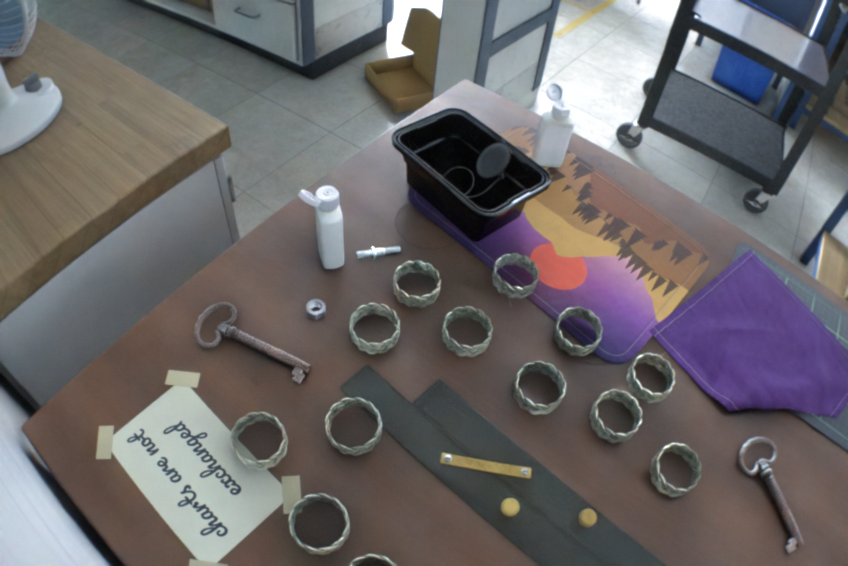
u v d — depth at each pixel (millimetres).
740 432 530
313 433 504
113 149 722
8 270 582
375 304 573
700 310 623
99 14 2846
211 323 565
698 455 513
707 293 640
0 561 196
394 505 470
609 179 750
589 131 2344
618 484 492
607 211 710
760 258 687
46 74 848
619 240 680
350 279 613
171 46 2581
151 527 433
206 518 445
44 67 864
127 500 444
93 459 462
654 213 717
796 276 677
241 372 535
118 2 2945
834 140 2663
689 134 2090
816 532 459
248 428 501
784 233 2086
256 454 486
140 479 457
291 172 2032
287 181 2001
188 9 2605
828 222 1802
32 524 299
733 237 709
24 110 733
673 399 551
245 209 1904
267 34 2275
